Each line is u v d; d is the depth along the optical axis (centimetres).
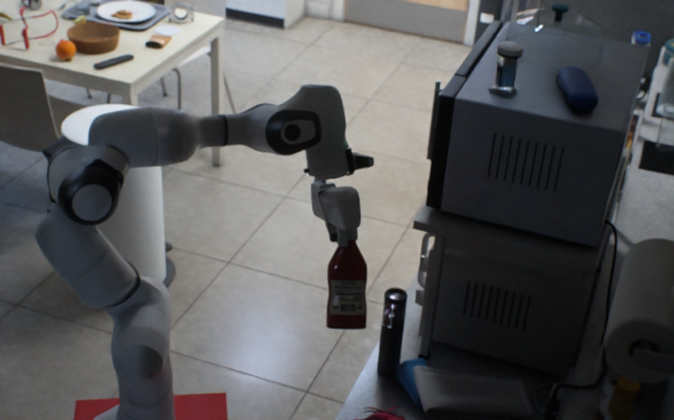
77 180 167.7
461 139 198.1
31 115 377.1
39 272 393.5
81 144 343.7
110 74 381.6
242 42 612.0
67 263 176.9
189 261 405.9
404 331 232.6
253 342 363.6
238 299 385.6
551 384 218.6
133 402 196.2
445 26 628.4
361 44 620.4
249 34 624.0
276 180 467.4
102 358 351.3
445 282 218.4
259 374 348.6
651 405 194.4
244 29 630.8
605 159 189.1
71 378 341.5
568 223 198.7
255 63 585.2
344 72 581.3
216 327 369.9
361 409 209.0
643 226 252.6
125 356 181.3
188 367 349.7
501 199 201.5
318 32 633.7
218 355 356.2
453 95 195.3
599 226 196.6
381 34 636.9
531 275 209.6
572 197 195.6
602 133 186.8
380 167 484.2
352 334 370.8
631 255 148.9
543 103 193.9
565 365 211.1
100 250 179.3
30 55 392.5
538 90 199.1
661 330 131.2
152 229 370.5
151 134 174.2
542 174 195.5
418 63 599.2
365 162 193.8
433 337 227.3
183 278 395.5
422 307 224.4
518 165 196.4
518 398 205.1
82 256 177.0
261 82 562.5
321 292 392.6
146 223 366.4
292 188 461.8
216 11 495.5
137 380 184.3
